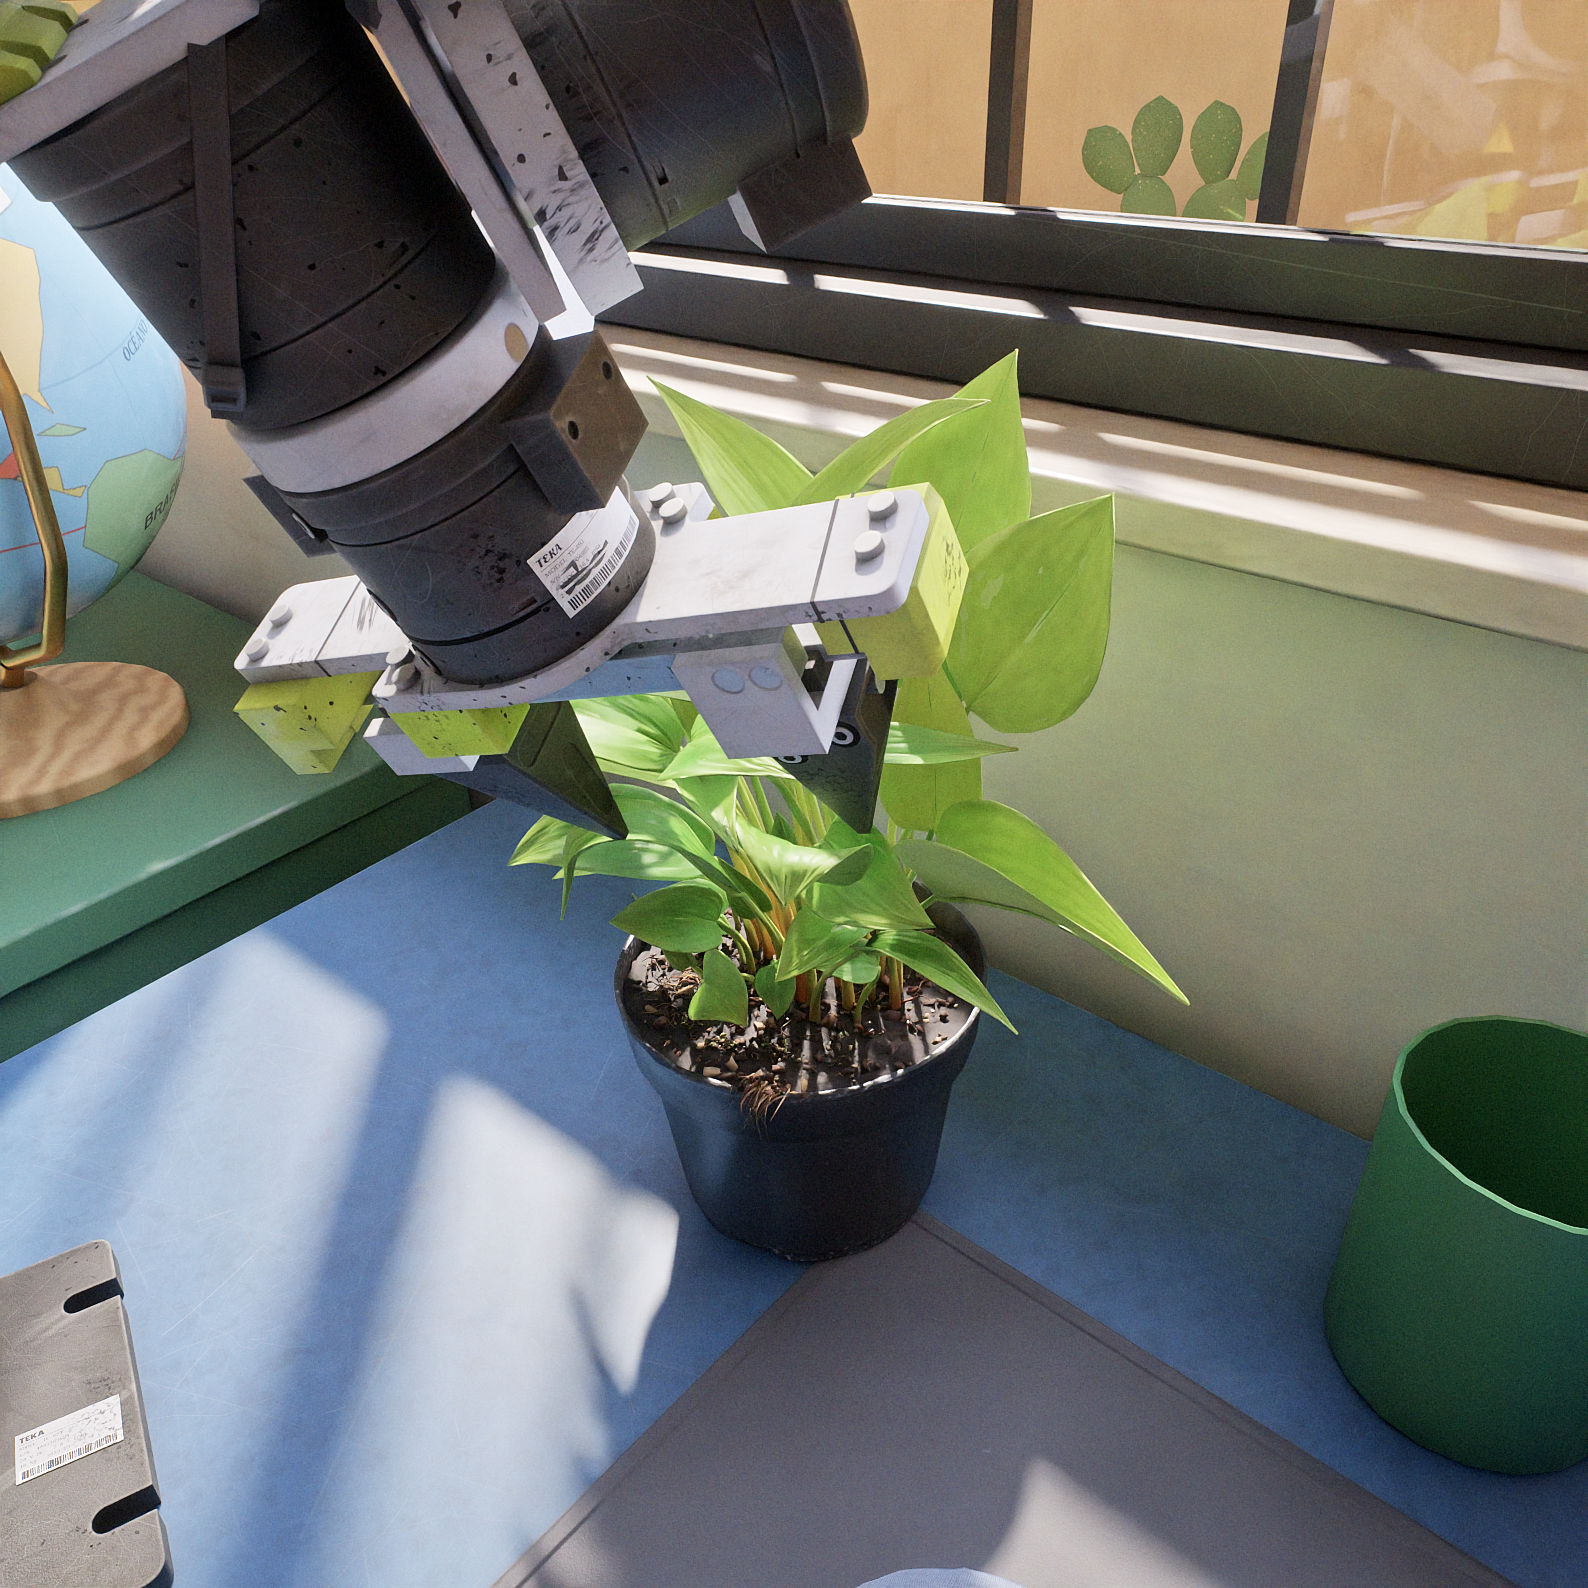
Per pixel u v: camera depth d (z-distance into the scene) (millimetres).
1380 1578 335
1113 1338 396
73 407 583
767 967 391
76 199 183
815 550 236
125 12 183
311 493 218
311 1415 383
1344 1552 340
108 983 641
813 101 198
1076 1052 505
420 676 261
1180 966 510
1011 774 524
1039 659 329
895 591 222
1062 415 477
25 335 562
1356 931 452
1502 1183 399
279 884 700
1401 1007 454
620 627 246
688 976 414
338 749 305
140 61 168
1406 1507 352
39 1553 341
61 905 606
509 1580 340
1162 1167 455
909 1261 422
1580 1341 324
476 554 227
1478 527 370
